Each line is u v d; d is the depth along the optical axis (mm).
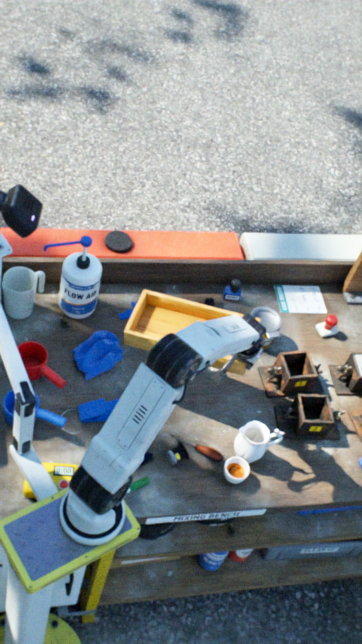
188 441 1963
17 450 1679
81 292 2036
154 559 2472
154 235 2507
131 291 2233
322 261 2343
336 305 2367
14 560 1525
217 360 1847
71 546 1566
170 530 2166
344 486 1974
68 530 1562
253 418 2047
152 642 2475
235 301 2292
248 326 1615
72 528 1563
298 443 2027
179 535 2186
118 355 2064
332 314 2340
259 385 2118
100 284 2225
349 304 2381
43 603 1734
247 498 1897
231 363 1727
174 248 2489
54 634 2384
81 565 1559
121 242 2438
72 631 2401
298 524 2284
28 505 1771
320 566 2606
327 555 2608
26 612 1723
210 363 1438
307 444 2030
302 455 2006
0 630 2359
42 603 1730
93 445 1445
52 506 1610
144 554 2131
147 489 1857
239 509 1874
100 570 2149
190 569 2507
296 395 2123
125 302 2203
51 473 1788
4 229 2390
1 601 2251
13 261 2095
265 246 2581
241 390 2095
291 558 2590
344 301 2384
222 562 2501
